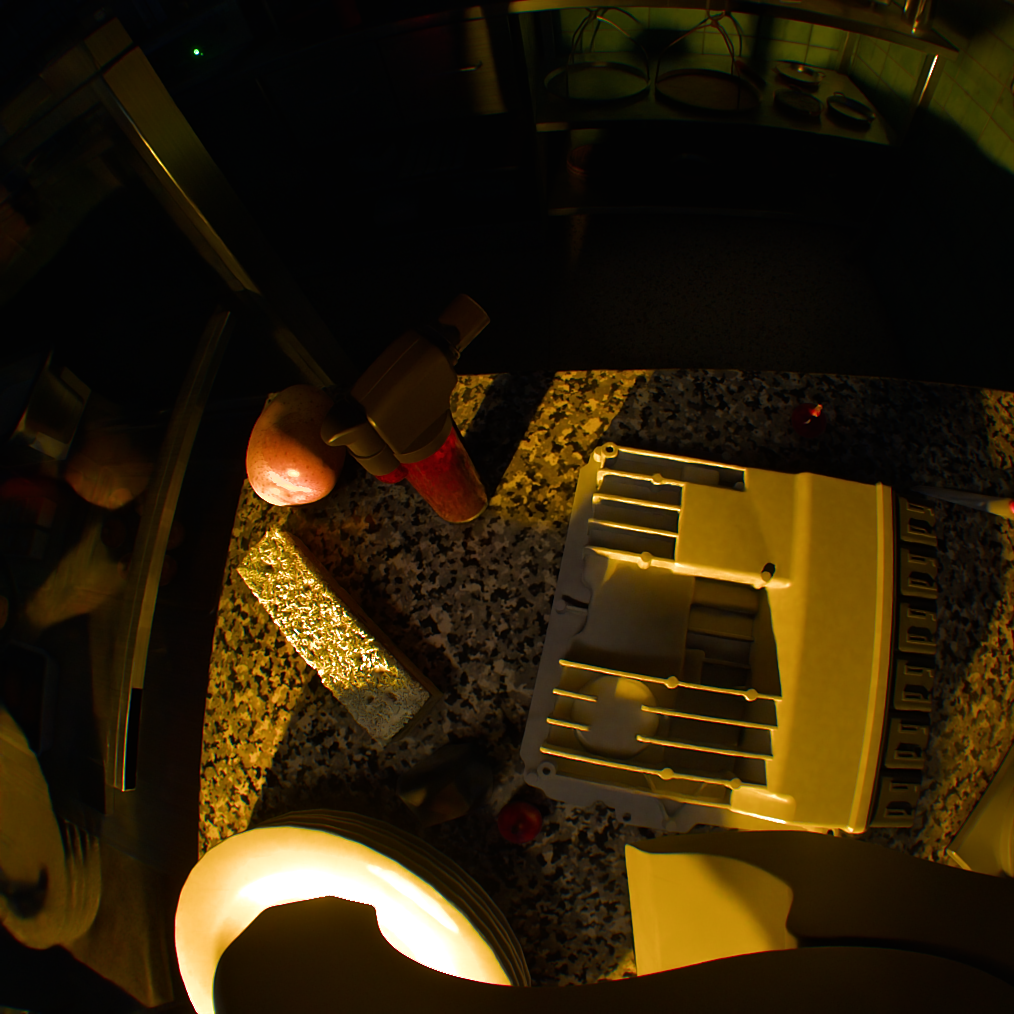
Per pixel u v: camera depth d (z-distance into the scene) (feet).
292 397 0.975
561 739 0.792
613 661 0.825
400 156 4.681
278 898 0.684
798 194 4.484
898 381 0.997
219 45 3.060
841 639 0.719
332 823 0.739
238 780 0.895
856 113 3.496
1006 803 0.625
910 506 0.771
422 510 1.046
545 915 0.745
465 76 3.238
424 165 4.494
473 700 0.902
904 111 3.232
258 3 3.273
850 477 0.838
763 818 0.670
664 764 0.732
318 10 2.801
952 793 0.690
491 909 0.709
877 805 0.616
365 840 0.700
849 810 0.624
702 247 5.152
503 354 4.949
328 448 0.955
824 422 0.920
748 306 4.791
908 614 0.708
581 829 0.796
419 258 5.648
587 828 0.795
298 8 3.576
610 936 0.715
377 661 0.852
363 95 3.355
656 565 0.865
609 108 3.761
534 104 3.739
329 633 0.884
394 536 1.035
